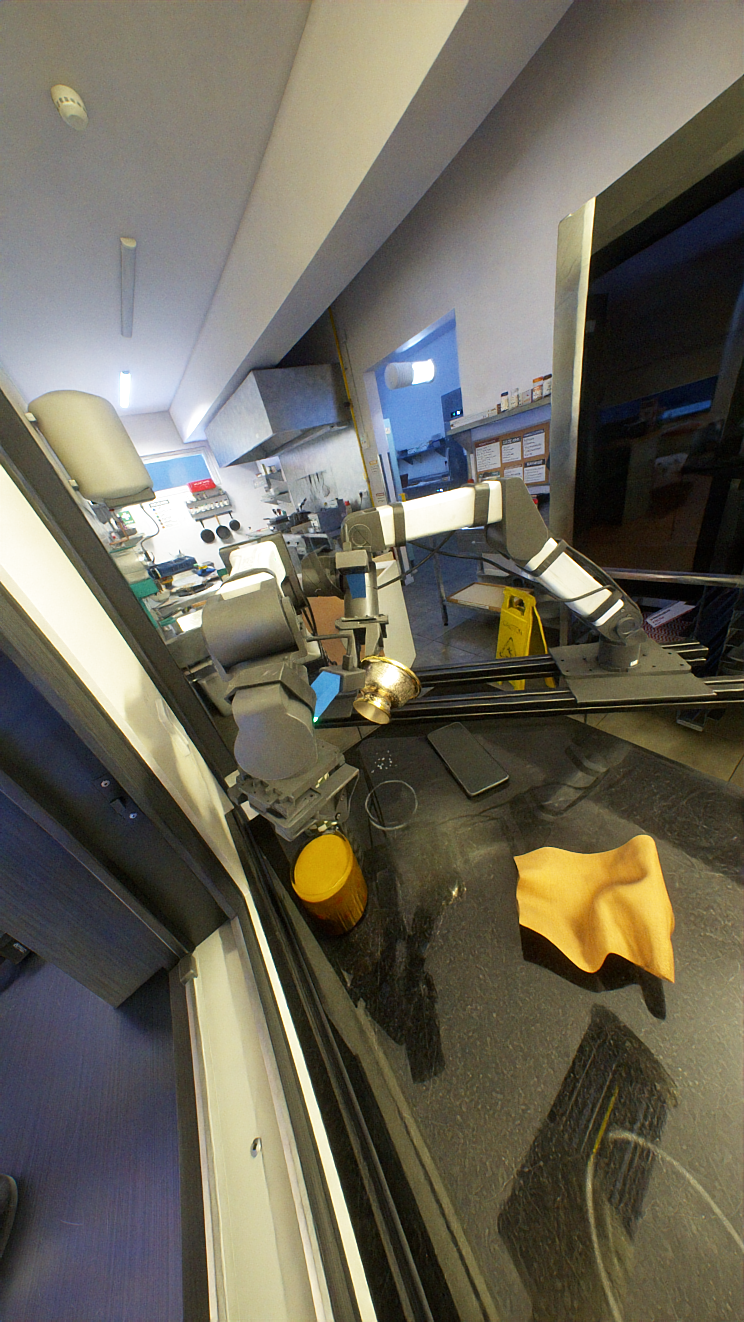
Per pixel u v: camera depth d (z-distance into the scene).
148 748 0.359
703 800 0.481
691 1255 0.260
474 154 2.032
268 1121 0.285
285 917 0.474
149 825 0.333
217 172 1.892
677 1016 0.333
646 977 0.356
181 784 0.414
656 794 0.500
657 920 0.346
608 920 0.368
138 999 0.401
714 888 0.402
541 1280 0.262
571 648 0.769
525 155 1.876
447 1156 0.302
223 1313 0.227
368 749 0.709
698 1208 0.270
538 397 2.052
